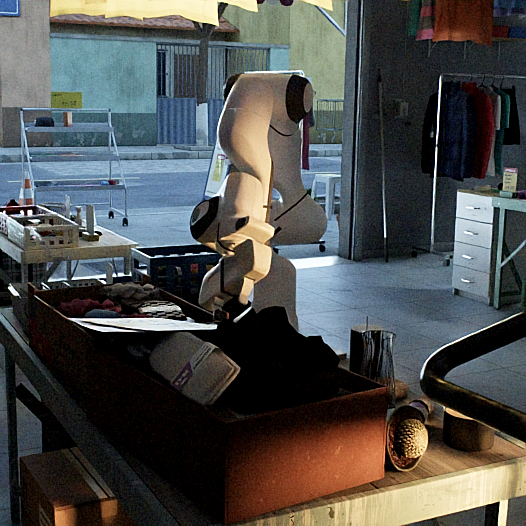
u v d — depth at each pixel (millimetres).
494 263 5694
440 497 1577
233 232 1733
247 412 1461
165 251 2948
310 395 1494
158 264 2749
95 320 1836
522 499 2985
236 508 1396
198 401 1416
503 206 5480
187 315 2215
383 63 7085
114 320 1857
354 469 1529
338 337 4929
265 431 1404
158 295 2300
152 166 15765
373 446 1546
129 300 2279
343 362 2252
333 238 8297
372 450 1546
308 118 7545
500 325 1065
